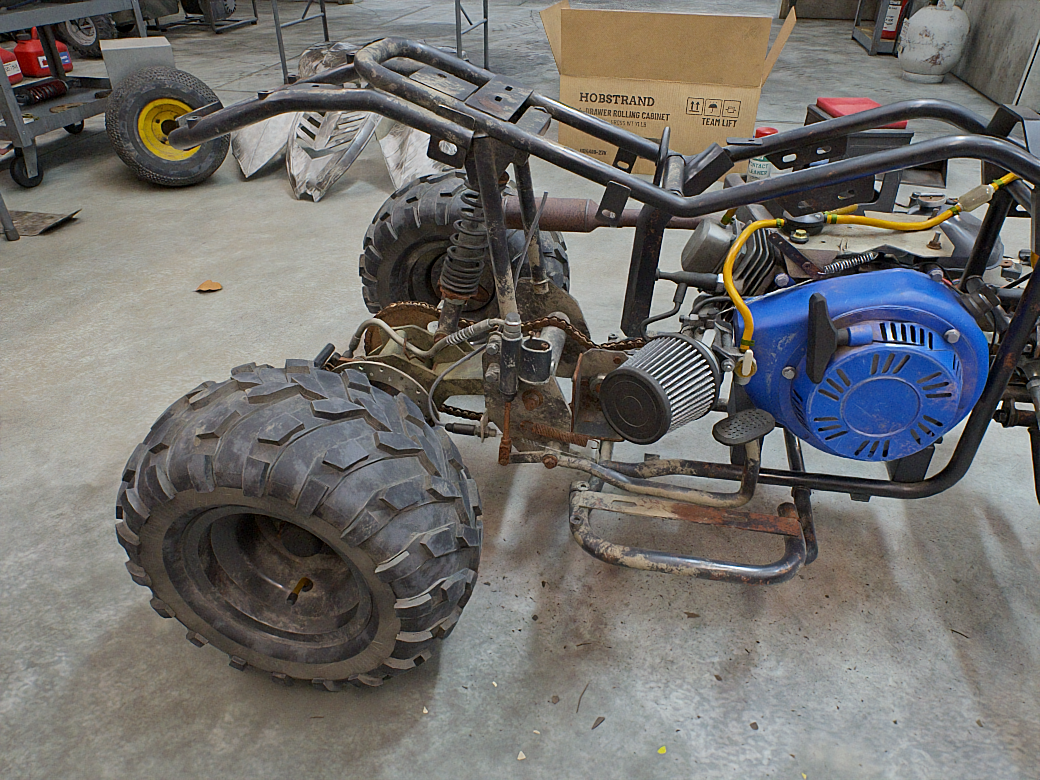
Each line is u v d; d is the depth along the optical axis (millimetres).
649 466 961
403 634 725
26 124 2207
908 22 3723
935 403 748
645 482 903
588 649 905
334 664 781
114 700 842
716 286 851
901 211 2191
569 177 2451
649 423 694
